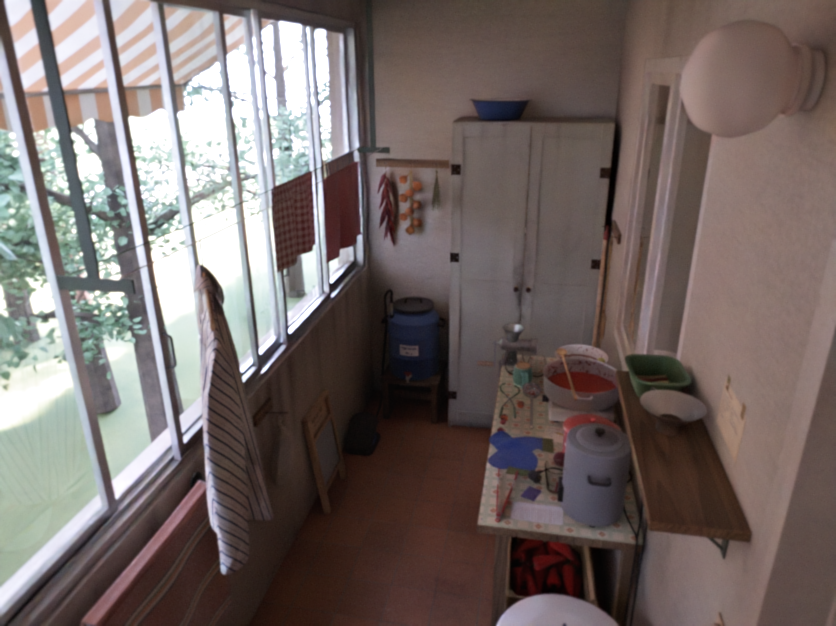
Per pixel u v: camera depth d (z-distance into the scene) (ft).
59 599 4.967
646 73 8.329
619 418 8.686
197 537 6.321
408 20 11.598
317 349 10.566
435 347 12.977
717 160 4.673
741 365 3.861
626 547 6.258
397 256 13.342
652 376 5.144
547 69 11.433
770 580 3.129
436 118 12.143
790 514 2.975
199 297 5.176
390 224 12.973
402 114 12.243
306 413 10.232
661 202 6.944
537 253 11.373
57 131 3.822
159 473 6.501
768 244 3.540
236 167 7.525
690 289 5.262
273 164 8.564
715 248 4.583
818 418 2.777
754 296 3.712
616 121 11.297
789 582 3.112
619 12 10.871
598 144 10.489
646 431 4.468
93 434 5.510
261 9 7.820
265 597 8.935
